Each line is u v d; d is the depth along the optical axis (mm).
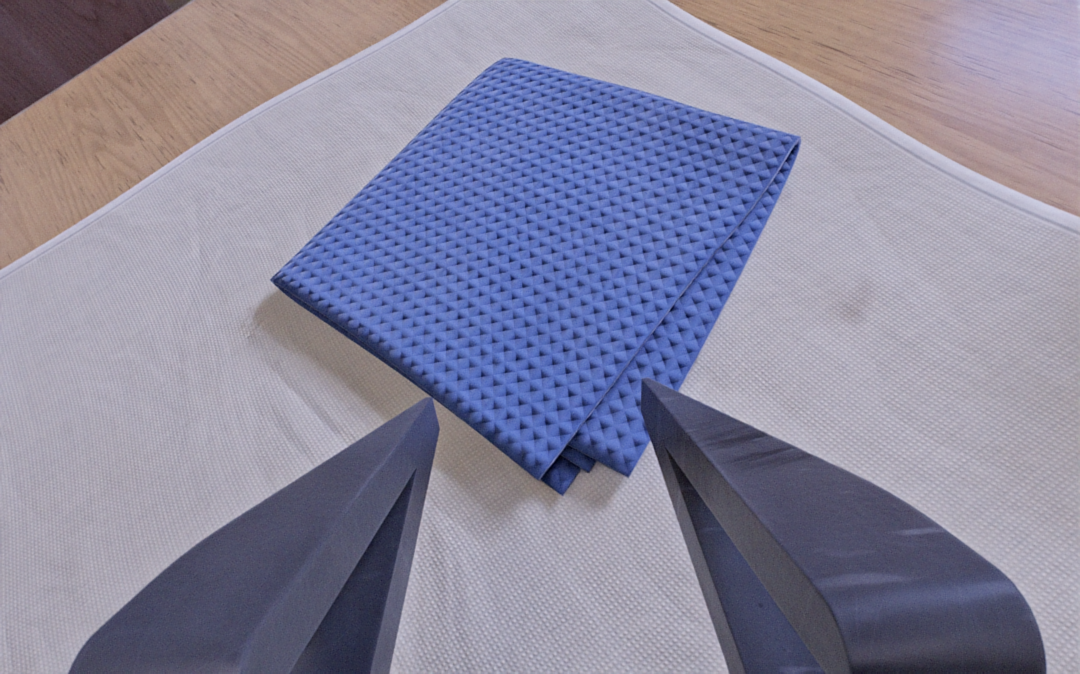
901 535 69
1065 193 188
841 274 188
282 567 75
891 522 71
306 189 259
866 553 67
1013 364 164
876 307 180
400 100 276
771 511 77
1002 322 171
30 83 991
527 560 165
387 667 102
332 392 205
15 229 289
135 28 1044
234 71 320
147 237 264
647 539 161
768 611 96
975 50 224
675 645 148
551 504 171
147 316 240
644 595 155
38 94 1007
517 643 155
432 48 291
